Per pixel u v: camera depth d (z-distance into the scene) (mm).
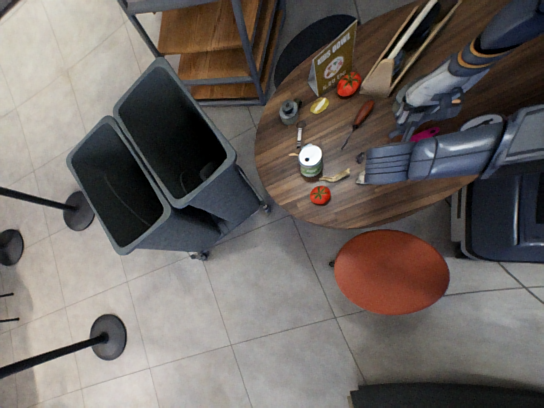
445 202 1456
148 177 1063
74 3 2480
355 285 1158
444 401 1259
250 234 1785
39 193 2523
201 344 1852
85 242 2289
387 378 1480
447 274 1068
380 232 1140
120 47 2294
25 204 2577
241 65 1625
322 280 1612
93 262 2243
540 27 627
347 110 953
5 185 2688
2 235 2607
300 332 1634
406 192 876
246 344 1743
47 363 2330
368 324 1518
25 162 2614
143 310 2037
